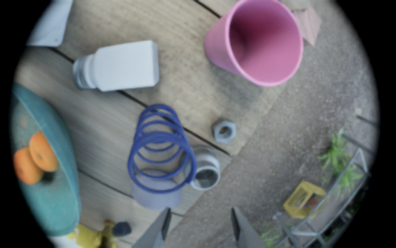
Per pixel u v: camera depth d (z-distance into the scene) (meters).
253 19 0.160
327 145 1.378
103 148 0.235
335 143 1.357
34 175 0.179
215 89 0.236
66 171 0.132
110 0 0.169
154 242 0.086
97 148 0.233
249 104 0.252
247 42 0.209
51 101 0.195
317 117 1.233
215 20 0.204
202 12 0.197
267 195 1.417
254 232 0.093
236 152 0.277
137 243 0.083
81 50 0.184
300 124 1.212
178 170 0.167
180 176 0.273
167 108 0.215
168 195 0.219
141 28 0.192
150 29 0.195
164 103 0.230
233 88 0.240
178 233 1.392
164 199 0.215
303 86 1.107
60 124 0.167
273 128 1.171
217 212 1.362
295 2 0.206
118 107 0.220
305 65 1.054
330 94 1.187
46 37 0.158
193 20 0.200
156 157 0.254
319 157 1.408
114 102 0.217
